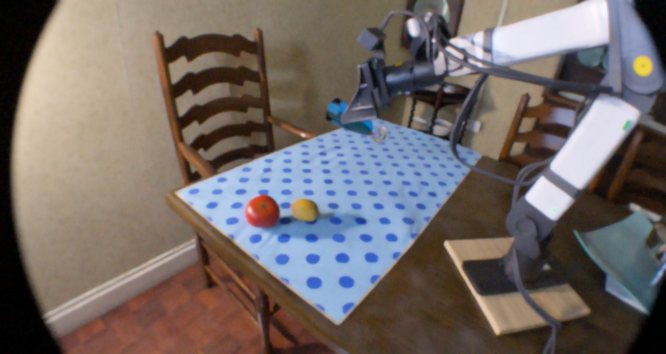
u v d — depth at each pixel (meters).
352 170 0.784
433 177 0.799
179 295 1.214
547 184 0.397
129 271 1.124
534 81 0.302
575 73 1.754
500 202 0.722
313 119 1.697
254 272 0.460
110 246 1.025
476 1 1.984
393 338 0.384
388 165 0.833
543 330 0.407
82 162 0.854
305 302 0.420
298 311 0.411
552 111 1.057
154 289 1.218
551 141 1.084
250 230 0.538
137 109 0.941
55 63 0.691
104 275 1.039
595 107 0.329
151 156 1.043
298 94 1.526
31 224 0.764
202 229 0.533
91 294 1.005
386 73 0.529
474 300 0.451
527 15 1.828
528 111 1.096
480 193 0.751
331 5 1.460
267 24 1.218
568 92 1.790
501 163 0.937
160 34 0.787
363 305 0.426
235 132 1.136
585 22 0.309
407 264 0.508
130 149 0.971
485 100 2.198
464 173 0.841
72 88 0.757
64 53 0.702
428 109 2.496
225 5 1.041
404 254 0.528
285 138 1.575
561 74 1.807
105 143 0.895
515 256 0.437
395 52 2.132
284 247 0.511
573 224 0.667
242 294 1.267
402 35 2.118
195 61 1.040
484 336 0.395
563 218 0.686
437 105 1.827
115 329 1.022
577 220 0.684
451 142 0.490
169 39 0.935
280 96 1.435
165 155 1.086
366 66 0.496
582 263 0.545
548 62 1.855
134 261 1.130
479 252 0.535
